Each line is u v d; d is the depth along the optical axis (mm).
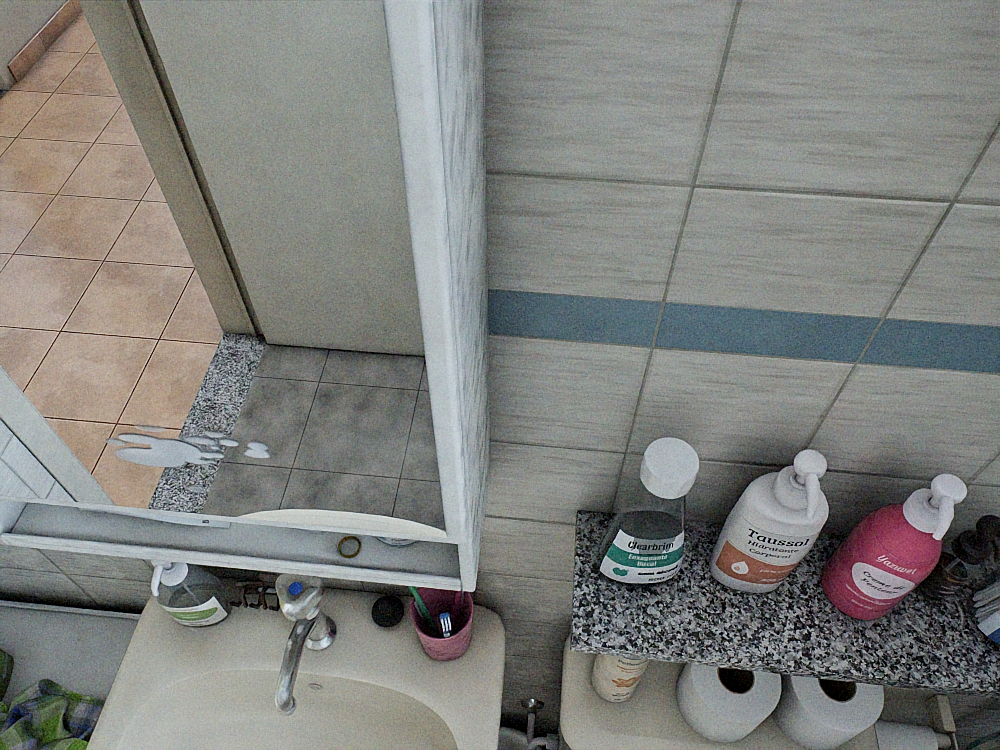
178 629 991
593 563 747
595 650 704
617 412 643
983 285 491
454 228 343
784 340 551
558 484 749
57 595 1179
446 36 280
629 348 577
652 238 490
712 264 502
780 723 930
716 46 387
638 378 604
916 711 1167
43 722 1072
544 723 1468
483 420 602
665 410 634
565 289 535
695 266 505
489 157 454
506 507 798
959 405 587
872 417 611
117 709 931
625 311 546
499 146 447
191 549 681
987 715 1144
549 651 1139
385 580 666
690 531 767
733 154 435
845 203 453
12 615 1178
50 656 1139
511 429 681
